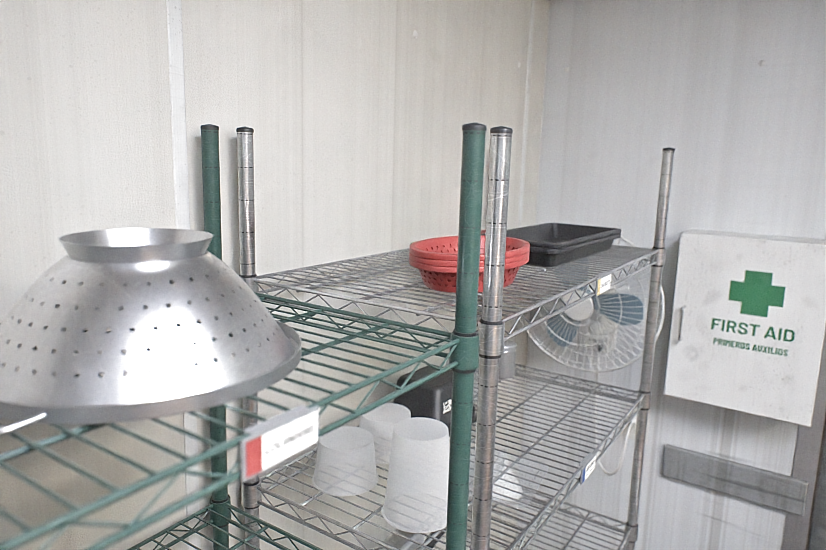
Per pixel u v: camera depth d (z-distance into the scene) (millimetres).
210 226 928
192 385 497
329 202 1203
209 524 954
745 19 1654
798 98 1611
